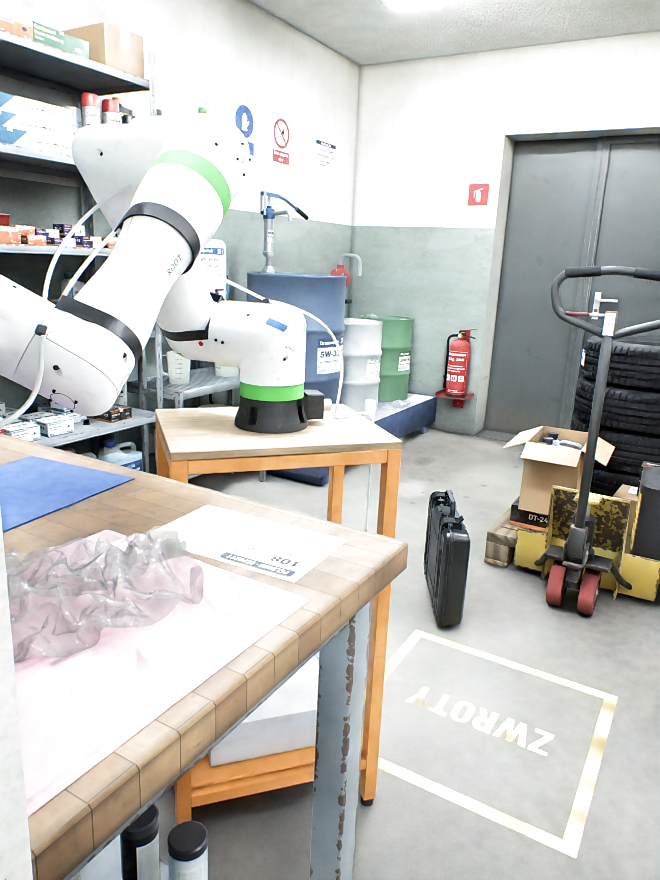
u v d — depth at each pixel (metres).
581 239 4.563
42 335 0.744
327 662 0.869
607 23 3.810
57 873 0.420
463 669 2.091
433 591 2.385
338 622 0.723
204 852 0.903
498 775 1.662
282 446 1.250
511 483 3.917
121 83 2.719
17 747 0.240
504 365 5.008
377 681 1.461
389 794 1.587
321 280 3.589
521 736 1.803
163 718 0.521
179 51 3.344
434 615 2.357
